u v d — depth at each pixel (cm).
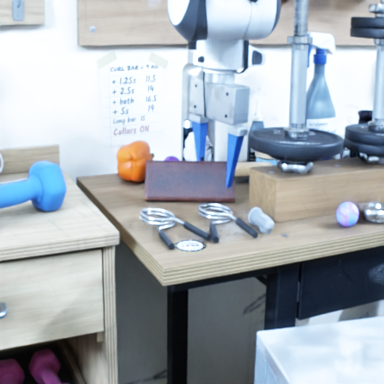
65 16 122.2
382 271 101.8
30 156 120.0
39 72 122.6
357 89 156.4
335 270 97.3
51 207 95.2
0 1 114.6
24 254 83.1
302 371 59.3
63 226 90.0
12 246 82.2
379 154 104.9
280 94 147.1
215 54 101.3
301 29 97.5
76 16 123.1
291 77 100.0
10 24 116.4
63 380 114.1
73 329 90.0
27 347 125.3
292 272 93.7
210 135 123.3
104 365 95.1
